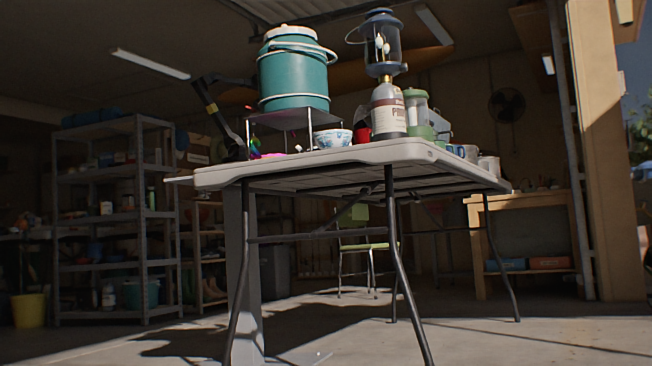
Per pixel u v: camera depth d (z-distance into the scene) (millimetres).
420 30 6267
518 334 2627
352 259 7923
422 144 1502
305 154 1615
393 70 1674
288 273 5511
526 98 7089
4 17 5199
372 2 4325
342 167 1689
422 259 7514
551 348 2267
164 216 4276
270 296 5346
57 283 4369
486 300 4056
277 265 5342
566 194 3902
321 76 1807
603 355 2080
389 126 1640
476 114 7341
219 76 2316
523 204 4019
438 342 2570
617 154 3551
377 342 2681
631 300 3464
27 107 7881
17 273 6524
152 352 2852
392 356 2333
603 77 3615
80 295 4336
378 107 1657
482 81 7336
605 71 3612
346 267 7906
